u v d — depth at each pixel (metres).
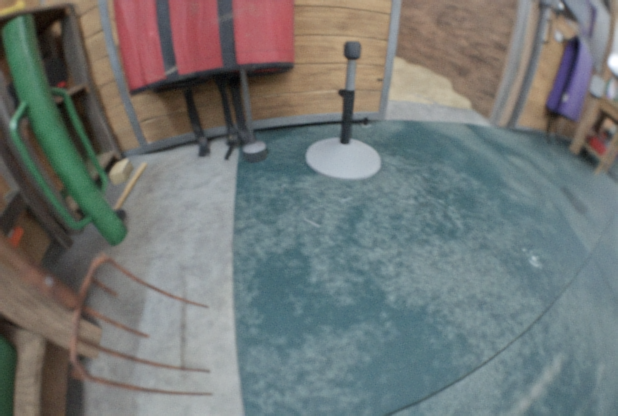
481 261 0.526
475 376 0.317
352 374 0.362
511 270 0.492
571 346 0.269
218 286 0.497
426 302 0.461
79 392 0.230
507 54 0.994
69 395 0.209
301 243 0.591
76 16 0.358
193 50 0.534
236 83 0.800
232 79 0.782
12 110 0.206
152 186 0.776
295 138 0.998
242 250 0.573
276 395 0.333
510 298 0.432
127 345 0.360
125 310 0.422
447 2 1.288
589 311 0.312
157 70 0.540
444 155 0.928
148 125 0.849
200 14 0.451
